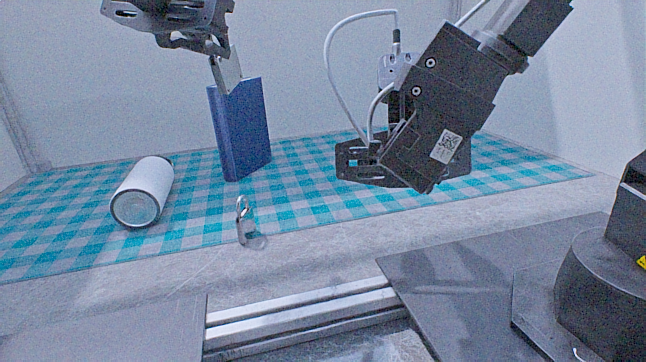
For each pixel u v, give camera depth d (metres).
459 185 0.761
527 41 0.222
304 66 1.131
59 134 1.040
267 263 0.552
